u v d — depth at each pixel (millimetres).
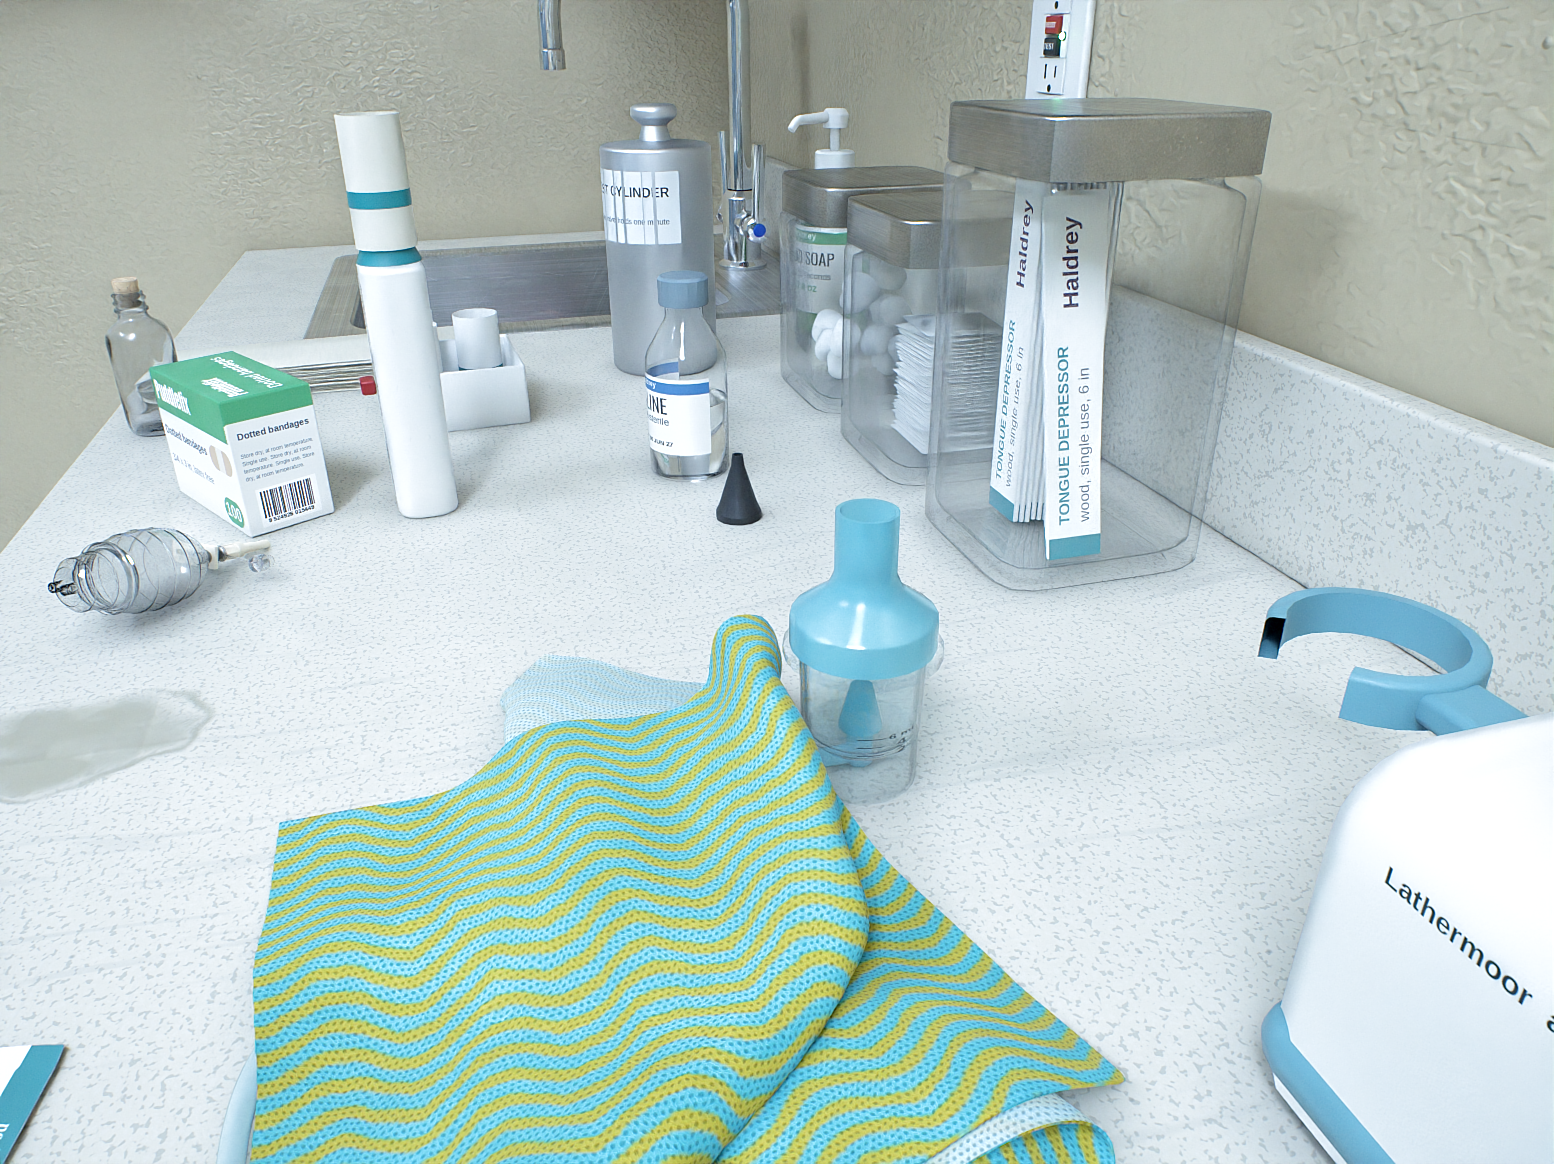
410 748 412
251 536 583
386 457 693
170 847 362
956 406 660
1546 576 399
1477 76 421
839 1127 252
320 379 814
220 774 398
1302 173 516
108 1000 304
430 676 458
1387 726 297
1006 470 571
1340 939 240
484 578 539
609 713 401
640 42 1381
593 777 356
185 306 1368
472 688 449
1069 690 445
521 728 390
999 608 508
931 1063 265
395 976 303
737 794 347
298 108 1310
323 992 298
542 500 628
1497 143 417
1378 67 465
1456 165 435
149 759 406
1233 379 552
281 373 595
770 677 365
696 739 378
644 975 289
